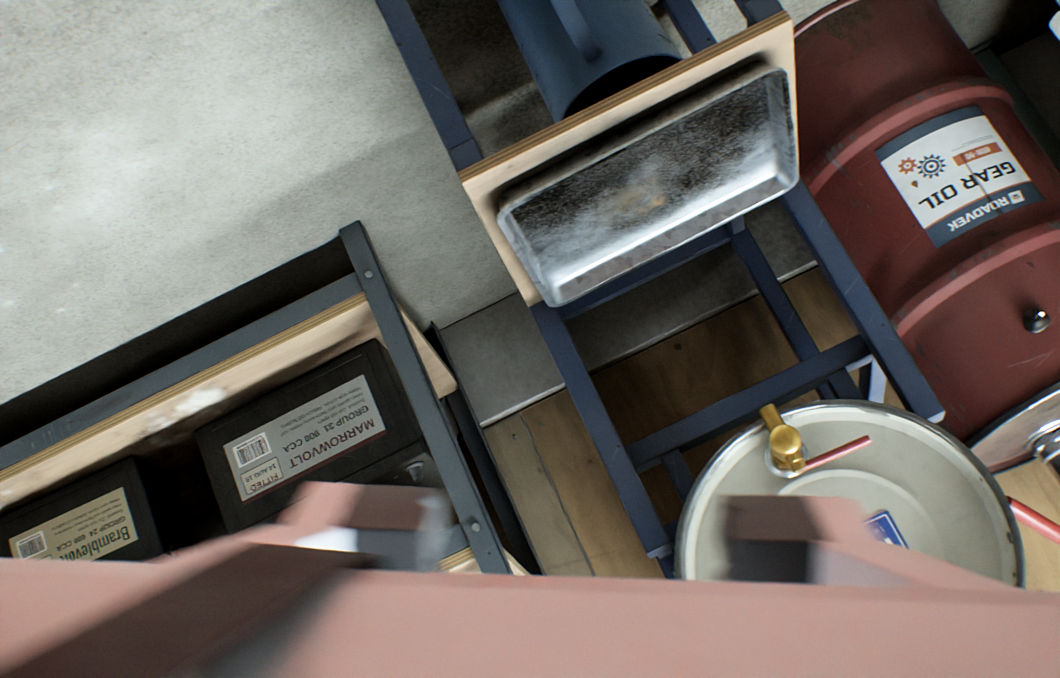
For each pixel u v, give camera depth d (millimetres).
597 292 2252
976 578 120
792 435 1420
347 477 1965
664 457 1623
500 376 2336
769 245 2310
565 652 86
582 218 1539
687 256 2239
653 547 1541
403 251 2116
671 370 2285
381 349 2032
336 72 1680
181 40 1525
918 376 1544
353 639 88
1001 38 2297
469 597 94
